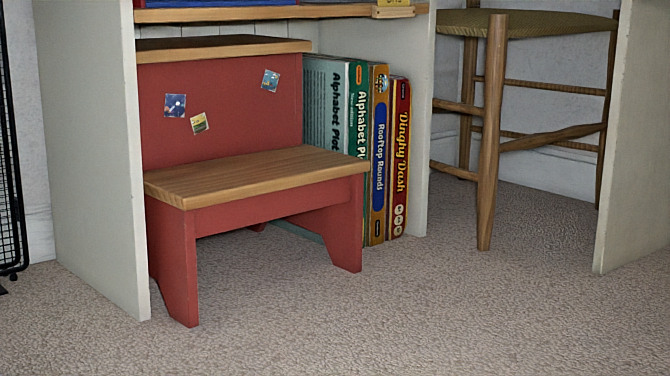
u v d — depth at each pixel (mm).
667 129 1417
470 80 1934
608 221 1344
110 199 1174
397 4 1368
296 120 1419
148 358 1058
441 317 1196
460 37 2053
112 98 1107
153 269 1201
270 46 1317
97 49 1118
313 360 1058
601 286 1324
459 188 1930
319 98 1431
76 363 1043
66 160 1288
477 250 1492
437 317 1196
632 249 1427
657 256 1470
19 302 1234
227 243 1516
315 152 1369
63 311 1203
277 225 1609
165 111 1232
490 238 1484
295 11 1234
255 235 1564
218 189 1126
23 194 1370
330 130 1422
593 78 1774
